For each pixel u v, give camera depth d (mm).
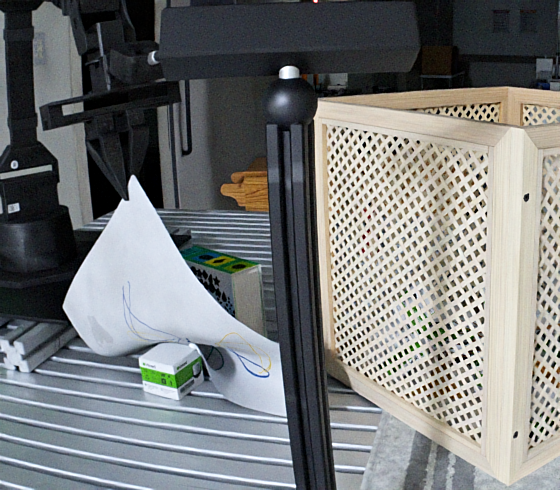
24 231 863
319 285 362
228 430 636
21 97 857
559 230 549
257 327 774
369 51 321
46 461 546
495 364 551
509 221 512
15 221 870
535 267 527
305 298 347
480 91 847
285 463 595
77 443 582
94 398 675
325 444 376
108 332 702
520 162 494
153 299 650
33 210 902
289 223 341
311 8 315
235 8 305
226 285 736
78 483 523
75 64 2441
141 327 669
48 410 631
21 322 836
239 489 547
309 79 4992
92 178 5390
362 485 560
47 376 701
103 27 593
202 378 724
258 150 4446
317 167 694
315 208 351
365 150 638
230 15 303
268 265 1118
